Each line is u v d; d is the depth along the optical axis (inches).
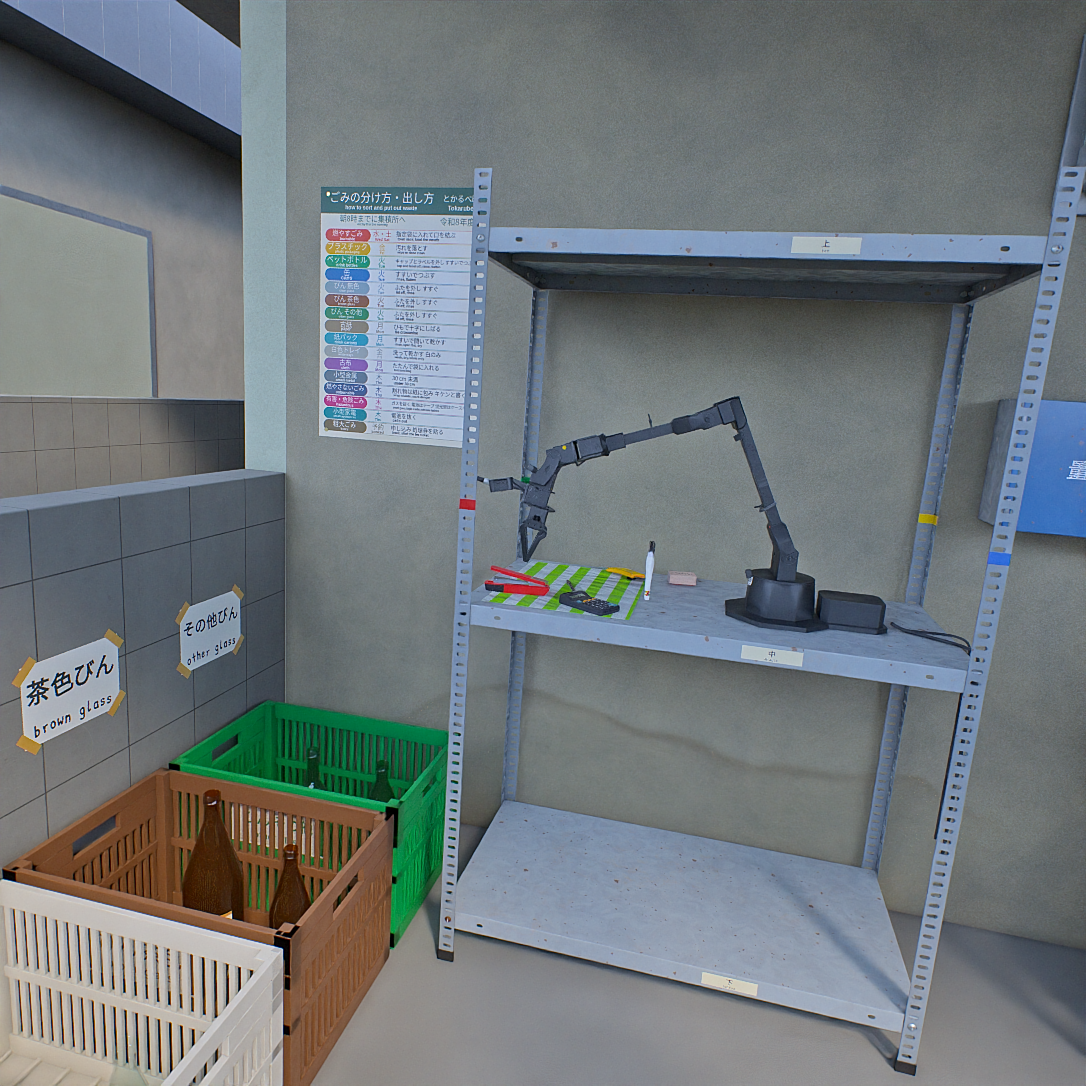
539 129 68.06
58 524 53.05
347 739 77.84
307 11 71.14
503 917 61.26
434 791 68.91
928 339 63.62
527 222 69.70
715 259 55.81
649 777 76.22
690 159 65.55
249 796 62.37
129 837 61.29
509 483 58.84
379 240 73.23
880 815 70.13
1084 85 57.80
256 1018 42.91
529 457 73.46
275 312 77.12
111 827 61.17
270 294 76.91
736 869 69.76
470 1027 56.06
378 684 81.73
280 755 79.85
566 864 68.75
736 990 56.87
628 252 49.65
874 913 64.94
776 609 56.76
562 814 76.93
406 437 76.05
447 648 79.06
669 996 60.26
